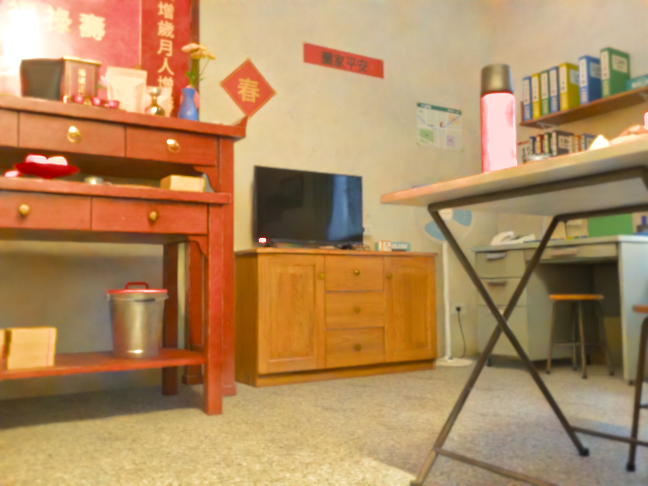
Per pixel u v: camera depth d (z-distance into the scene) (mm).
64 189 2193
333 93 3951
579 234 4049
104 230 2283
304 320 3255
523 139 4466
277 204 3507
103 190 2262
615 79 3674
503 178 1242
